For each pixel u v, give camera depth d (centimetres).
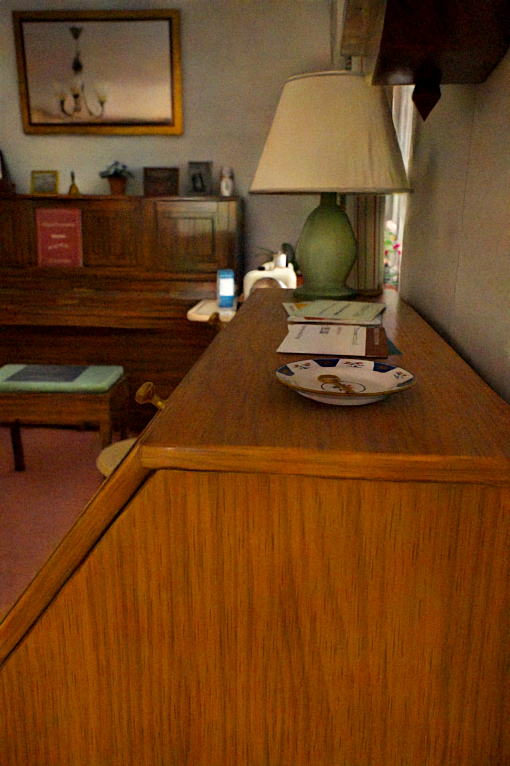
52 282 304.9
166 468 37.2
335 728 41.6
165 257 305.5
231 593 39.7
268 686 41.2
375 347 61.7
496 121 59.9
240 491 37.7
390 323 76.1
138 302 284.0
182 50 311.8
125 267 307.9
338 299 94.4
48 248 306.5
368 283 111.3
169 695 42.2
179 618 40.6
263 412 42.5
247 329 71.8
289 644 40.2
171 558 39.4
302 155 84.7
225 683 41.5
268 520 38.1
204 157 324.0
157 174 316.2
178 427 39.5
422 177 99.5
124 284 301.5
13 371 261.9
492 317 58.4
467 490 36.2
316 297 94.4
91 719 43.4
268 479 37.3
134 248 305.8
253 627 40.2
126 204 299.7
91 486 271.0
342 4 114.4
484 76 62.7
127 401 276.4
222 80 313.5
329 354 59.0
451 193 78.0
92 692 42.8
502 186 57.0
